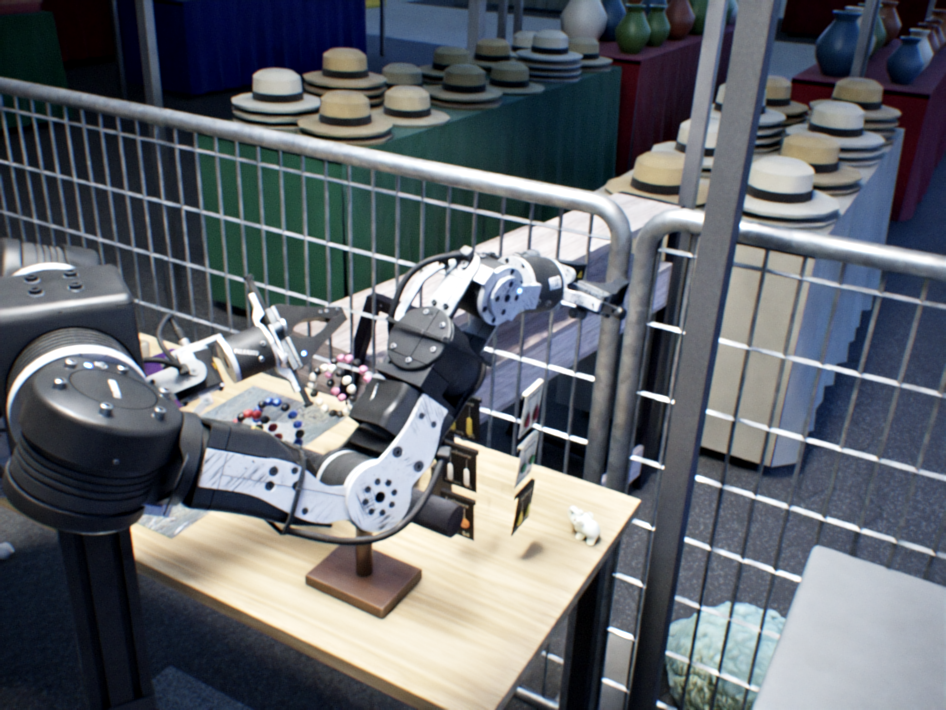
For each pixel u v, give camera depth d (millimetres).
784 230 1248
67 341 722
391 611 1139
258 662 2054
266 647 2096
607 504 1365
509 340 1945
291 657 2072
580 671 1482
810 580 1232
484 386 1825
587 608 1428
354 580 1163
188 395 1067
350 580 1163
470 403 1118
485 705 1014
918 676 1084
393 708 1955
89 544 850
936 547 1307
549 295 890
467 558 1237
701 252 1218
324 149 1571
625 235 1357
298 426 1236
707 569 1507
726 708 1761
